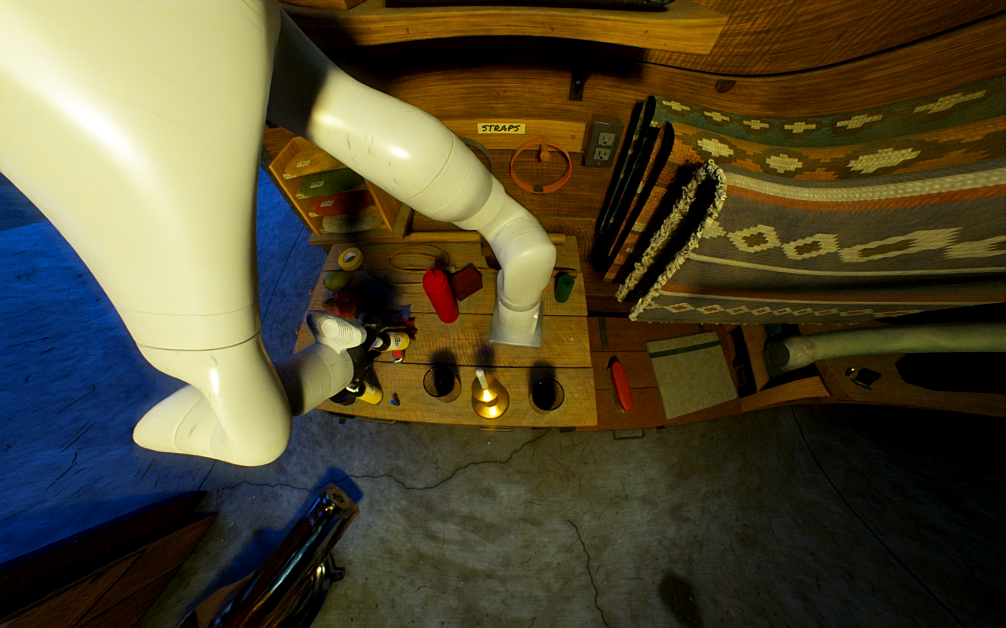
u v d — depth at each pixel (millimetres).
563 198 726
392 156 216
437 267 795
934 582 1063
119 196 101
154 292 117
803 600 992
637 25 209
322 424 1360
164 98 96
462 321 718
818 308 447
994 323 197
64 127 92
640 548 1078
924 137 319
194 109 100
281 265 1871
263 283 1795
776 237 282
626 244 535
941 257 311
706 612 954
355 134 198
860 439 1283
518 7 216
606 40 223
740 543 1058
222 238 126
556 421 606
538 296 533
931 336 187
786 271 339
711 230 295
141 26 92
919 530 1128
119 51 91
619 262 592
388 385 639
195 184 108
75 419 1334
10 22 85
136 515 995
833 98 421
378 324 475
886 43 381
